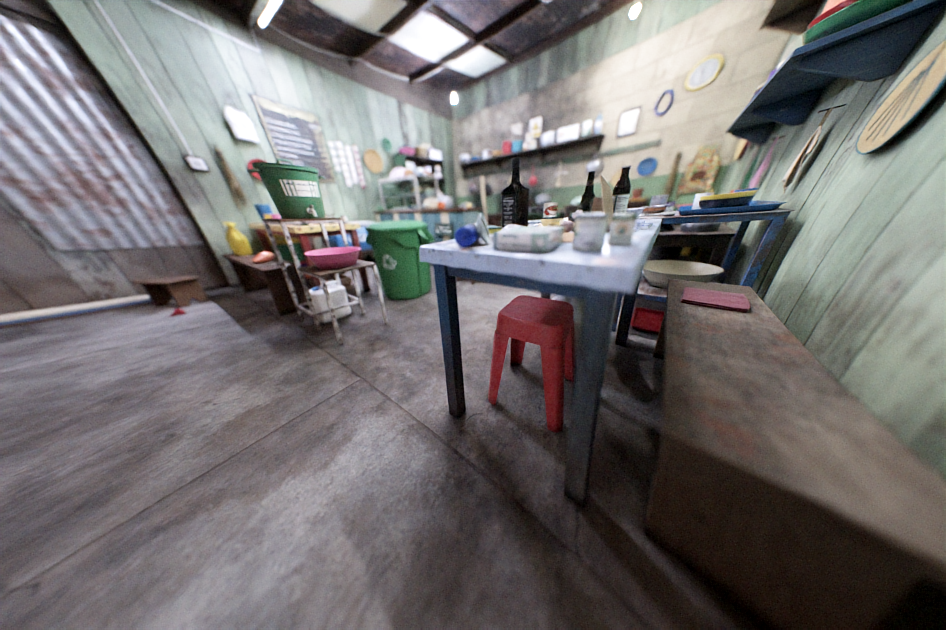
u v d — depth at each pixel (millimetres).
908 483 423
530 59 4018
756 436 467
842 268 813
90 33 2332
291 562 673
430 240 2264
